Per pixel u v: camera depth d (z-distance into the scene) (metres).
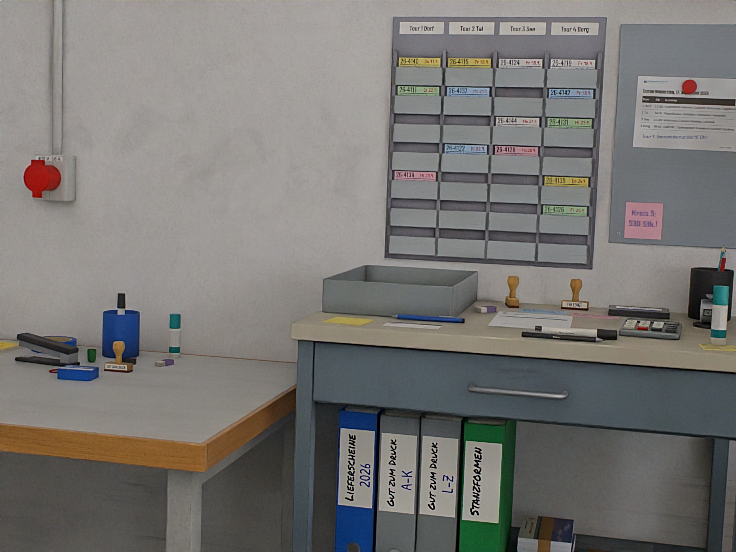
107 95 2.534
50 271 2.610
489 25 2.305
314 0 2.396
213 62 2.465
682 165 2.238
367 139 2.396
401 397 1.895
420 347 1.863
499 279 2.355
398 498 2.024
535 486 2.377
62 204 2.587
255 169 2.464
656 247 2.270
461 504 1.996
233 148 2.472
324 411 2.477
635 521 2.332
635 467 2.322
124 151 2.537
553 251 2.305
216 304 2.516
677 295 2.269
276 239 2.467
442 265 2.382
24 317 2.638
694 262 2.255
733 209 2.222
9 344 2.509
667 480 2.308
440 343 1.854
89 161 2.560
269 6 2.422
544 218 2.303
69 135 2.566
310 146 2.429
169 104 2.499
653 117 2.242
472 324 1.976
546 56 2.272
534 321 2.041
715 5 2.200
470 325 1.962
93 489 2.636
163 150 2.513
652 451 2.310
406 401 1.894
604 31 2.250
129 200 2.545
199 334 2.533
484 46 2.311
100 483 2.630
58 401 1.981
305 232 2.449
